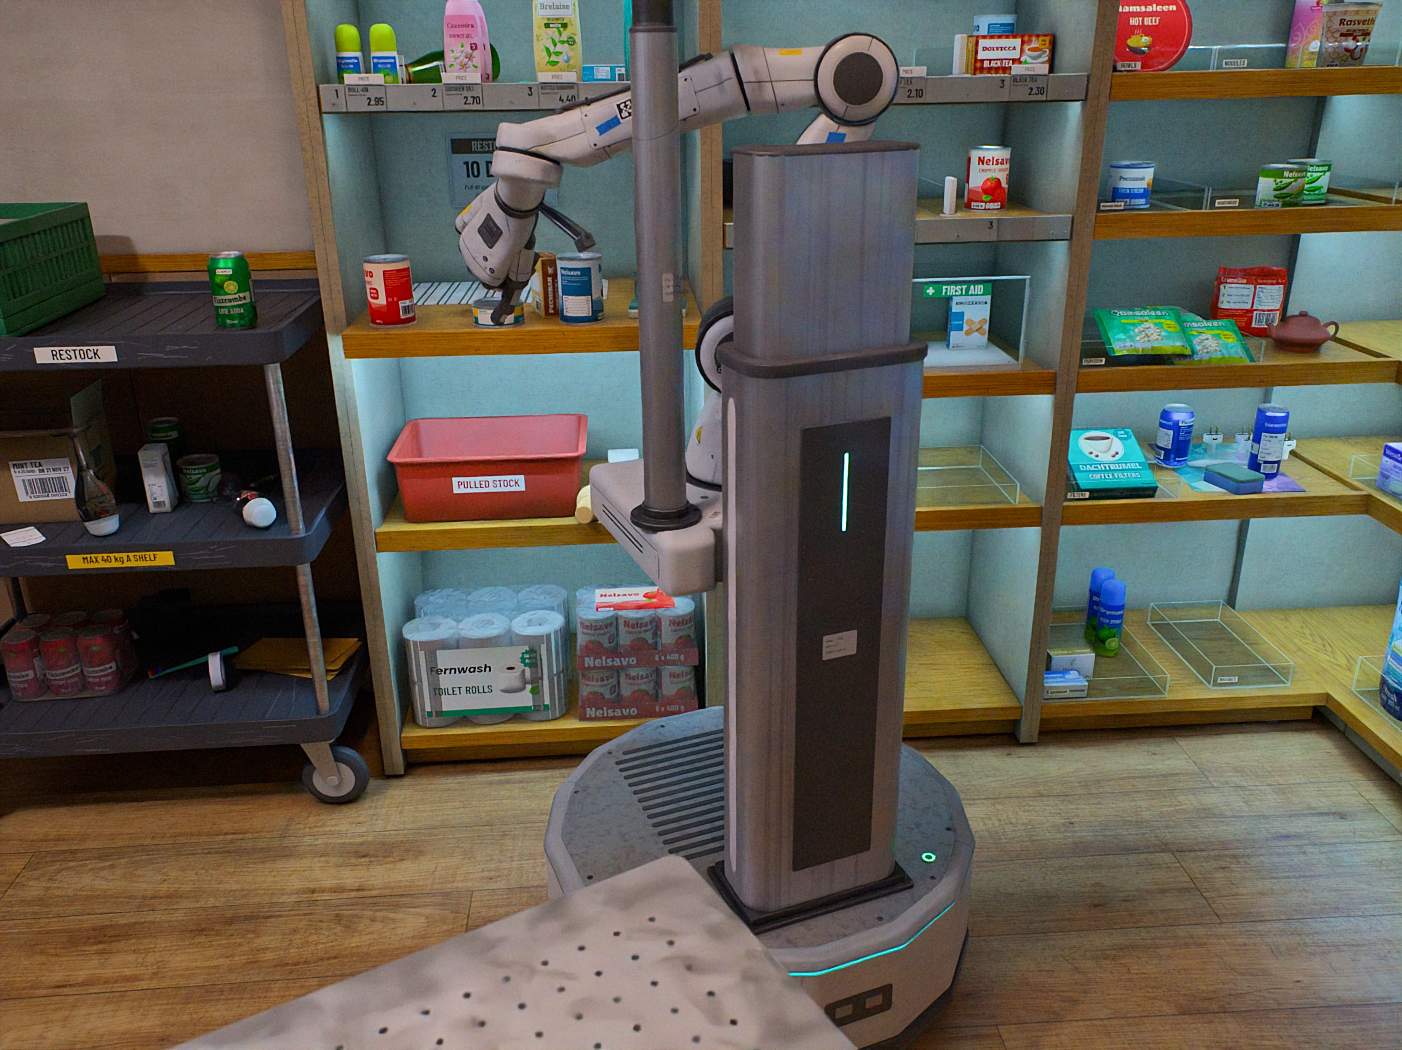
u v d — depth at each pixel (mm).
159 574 2536
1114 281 2433
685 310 1972
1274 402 2527
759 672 1373
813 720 1415
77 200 2251
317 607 2532
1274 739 2375
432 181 2263
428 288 2263
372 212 2186
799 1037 659
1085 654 2386
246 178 2257
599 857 1636
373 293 1917
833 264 1236
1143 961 1799
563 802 1760
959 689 2386
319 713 2092
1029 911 1905
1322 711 2443
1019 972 1779
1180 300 2458
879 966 1490
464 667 2226
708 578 1402
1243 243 2423
